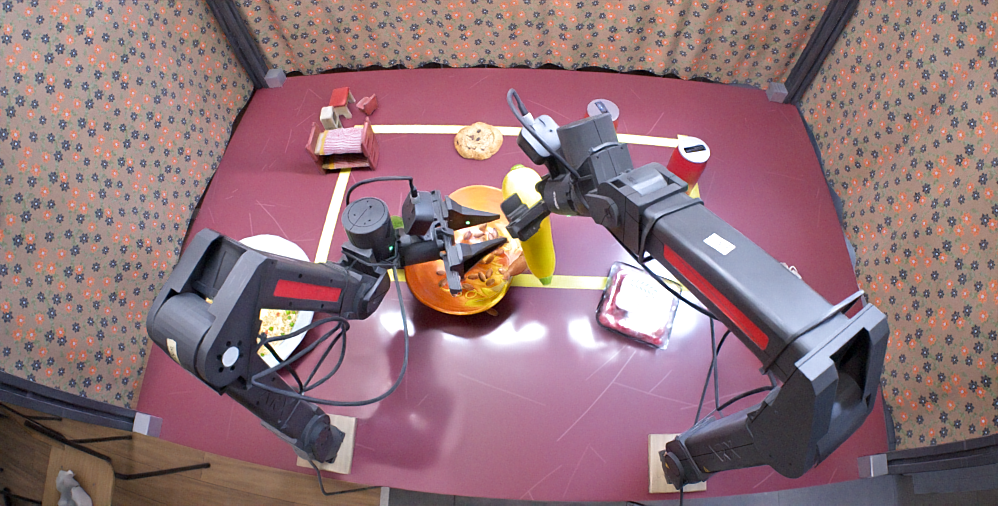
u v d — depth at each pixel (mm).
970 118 438
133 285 662
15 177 391
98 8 480
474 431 636
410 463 614
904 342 590
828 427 236
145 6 595
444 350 693
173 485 1348
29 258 436
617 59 954
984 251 431
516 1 833
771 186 828
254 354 335
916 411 547
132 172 643
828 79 808
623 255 763
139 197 666
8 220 391
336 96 902
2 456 1301
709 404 642
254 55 922
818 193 821
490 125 892
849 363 272
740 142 882
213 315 308
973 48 414
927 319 544
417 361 686
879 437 592
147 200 688
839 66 763
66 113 475
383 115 929
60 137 471
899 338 606
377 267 565
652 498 582
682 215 349
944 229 507
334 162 834
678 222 344
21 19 346
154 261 705
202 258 346
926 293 552
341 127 902
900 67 579
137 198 661
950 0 427
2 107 352
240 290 308
